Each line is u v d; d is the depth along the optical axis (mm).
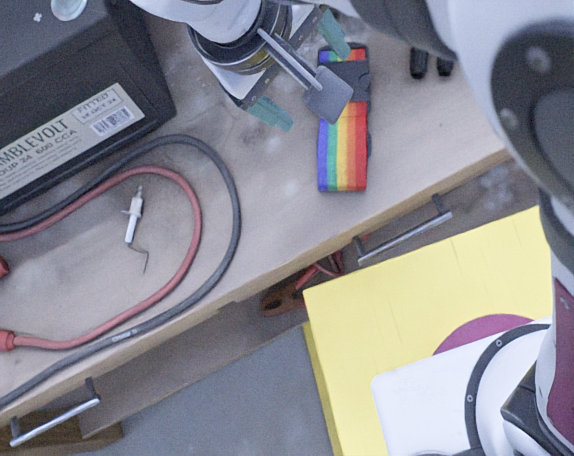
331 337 651
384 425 449
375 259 1309
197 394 1530
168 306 651
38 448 1156
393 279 654
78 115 615
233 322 1331
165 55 725
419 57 644
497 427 381
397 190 636
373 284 657
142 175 693
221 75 416
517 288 629
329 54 654
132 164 699
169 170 680
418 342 634
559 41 68
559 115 78
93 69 569
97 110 622
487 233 648
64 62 544
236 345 1318
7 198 684
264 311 1306
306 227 644
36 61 524
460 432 437
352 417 628
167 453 1509
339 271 1307
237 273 646
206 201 672
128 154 693
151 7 300
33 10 530
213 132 690
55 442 1218
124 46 562
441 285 644
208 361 1321
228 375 1527
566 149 82
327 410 1453
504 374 404
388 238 1315
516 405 323
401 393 450
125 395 1336
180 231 669
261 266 643
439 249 653
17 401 656
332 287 664
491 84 86
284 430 1472
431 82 658
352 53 649
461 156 633
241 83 413
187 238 665
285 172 663
